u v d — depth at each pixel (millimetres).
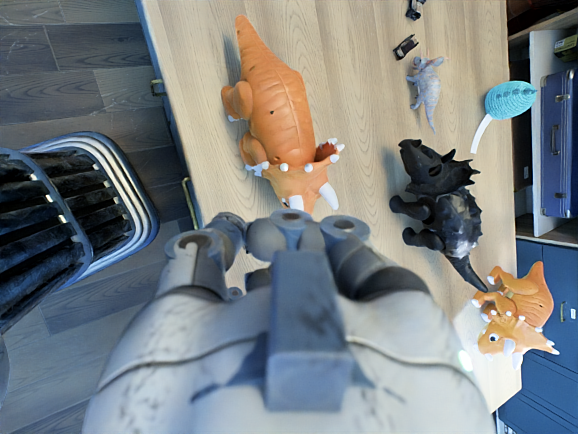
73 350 1134
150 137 1160
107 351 1183
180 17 418
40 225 521
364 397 55
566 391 1748
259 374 56
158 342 71
